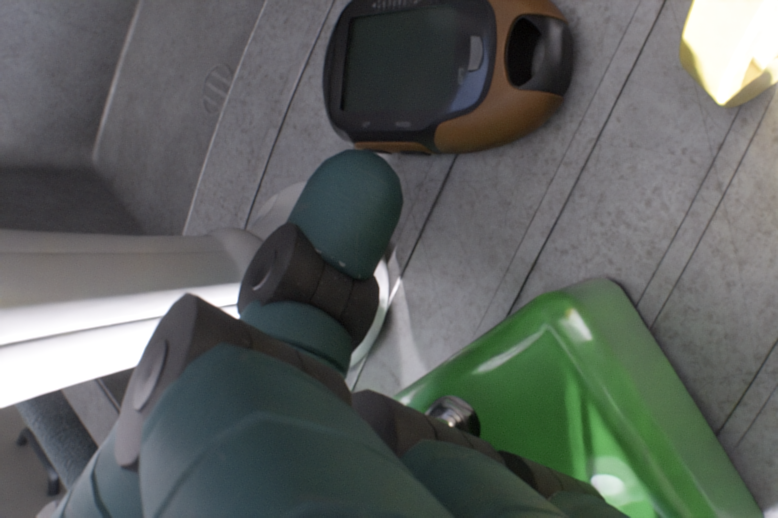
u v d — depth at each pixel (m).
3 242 0.124
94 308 0.139
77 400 0.377
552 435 0.153
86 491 0.077
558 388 0.152
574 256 0.205
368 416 0.100
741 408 0.180
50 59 0.533
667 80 0.190
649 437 0.146
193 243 0.186
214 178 0.286
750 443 0.180
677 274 0.189
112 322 0.145
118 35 0.587
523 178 0.213
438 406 0.164
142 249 0.164
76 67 0.562
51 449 0.406
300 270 0.156
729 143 0.180
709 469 0.159
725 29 0.116
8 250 0.124
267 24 0.268
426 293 0.231
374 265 0.176
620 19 0.195
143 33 0.586
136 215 0.587
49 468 0.734
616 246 0.199
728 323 0.183
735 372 0.182
